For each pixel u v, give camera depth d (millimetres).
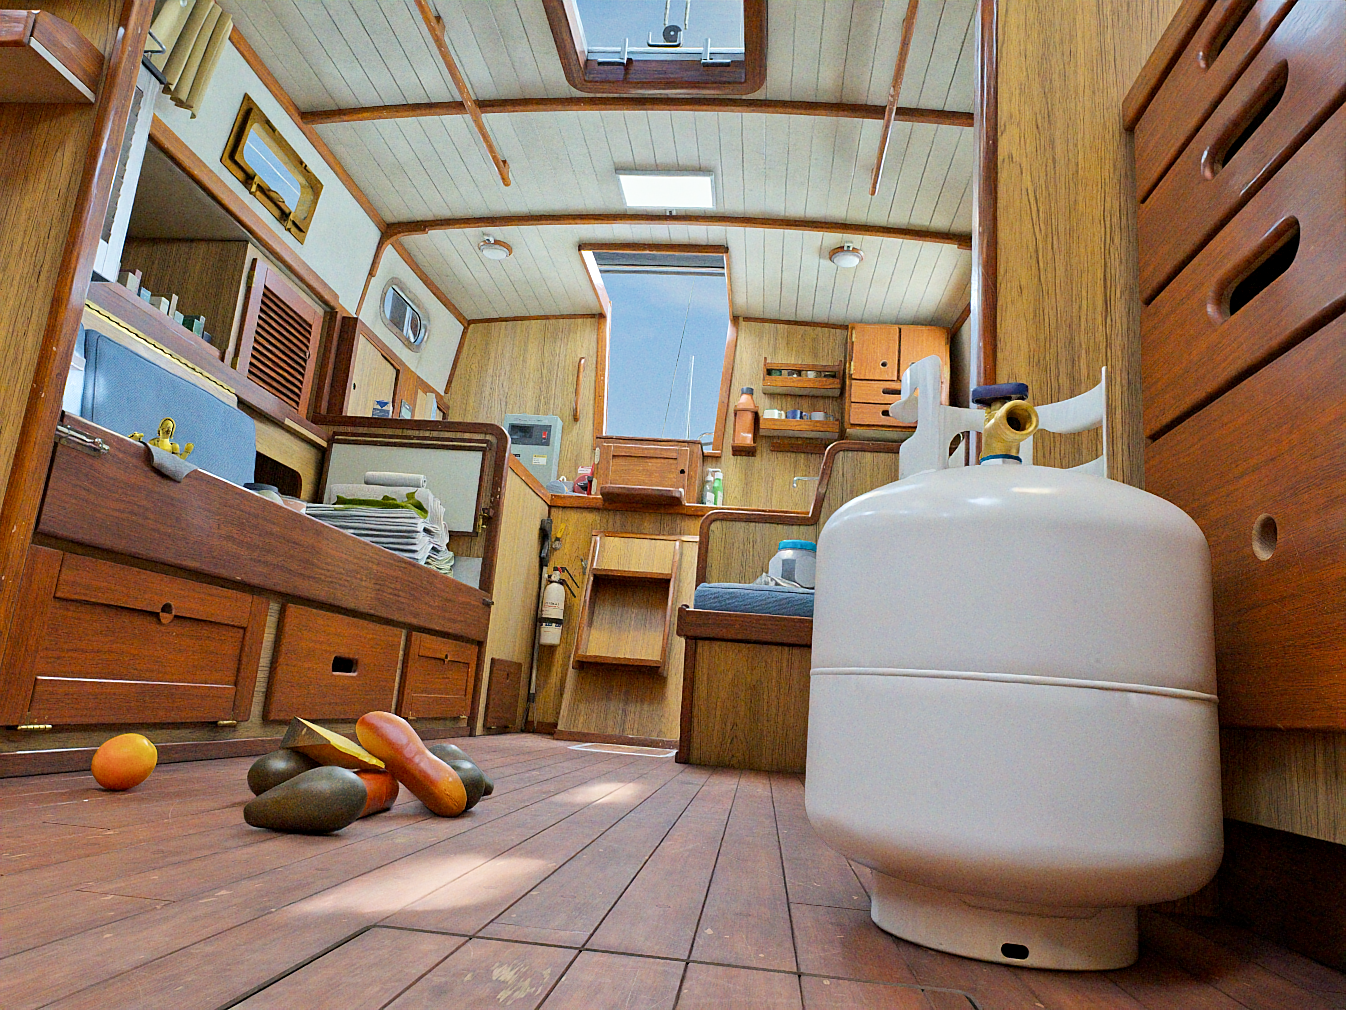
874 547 691
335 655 1968
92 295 2009
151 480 1335
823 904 781
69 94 1187
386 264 3634
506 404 4301
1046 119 1072
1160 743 608
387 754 1123
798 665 2448
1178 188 901
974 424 892
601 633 3429
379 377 3578
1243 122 798
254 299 2836
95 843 784
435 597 2512
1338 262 633
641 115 2871
